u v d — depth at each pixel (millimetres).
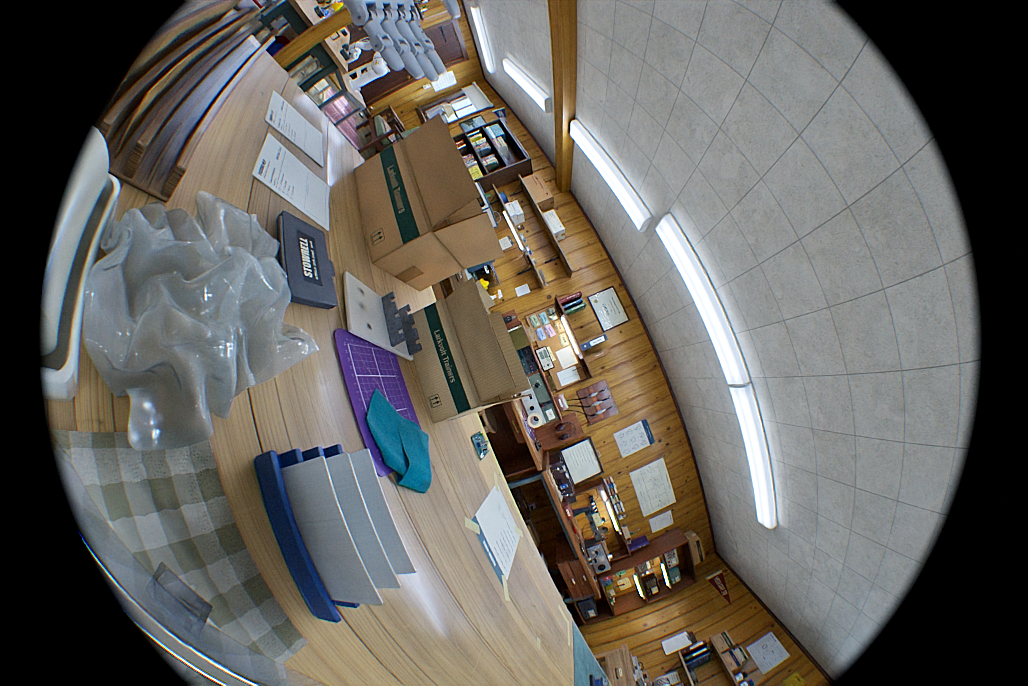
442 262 546
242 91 142
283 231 215
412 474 287
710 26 395
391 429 308
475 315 429
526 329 2720
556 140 2375
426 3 1847
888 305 309
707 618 1379
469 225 445
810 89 249
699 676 741
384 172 456
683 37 553
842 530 475
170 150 66
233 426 122
